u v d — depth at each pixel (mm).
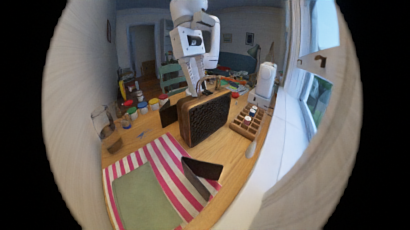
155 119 483
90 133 227
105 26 615
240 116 485
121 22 1911
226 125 467
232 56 3219
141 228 101
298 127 286
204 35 4086
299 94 506
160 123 460
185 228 134
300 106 444
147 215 138
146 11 2368
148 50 4235
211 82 941
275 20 1825
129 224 95
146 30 3716
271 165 173
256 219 81
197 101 305
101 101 478
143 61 4258
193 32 276
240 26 2776
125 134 368
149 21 2638
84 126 189
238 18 2696
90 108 280
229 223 92
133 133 383
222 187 233
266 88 534
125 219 101
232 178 254
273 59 2145
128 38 2351
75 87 148
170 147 345
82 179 73
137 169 244
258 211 97
